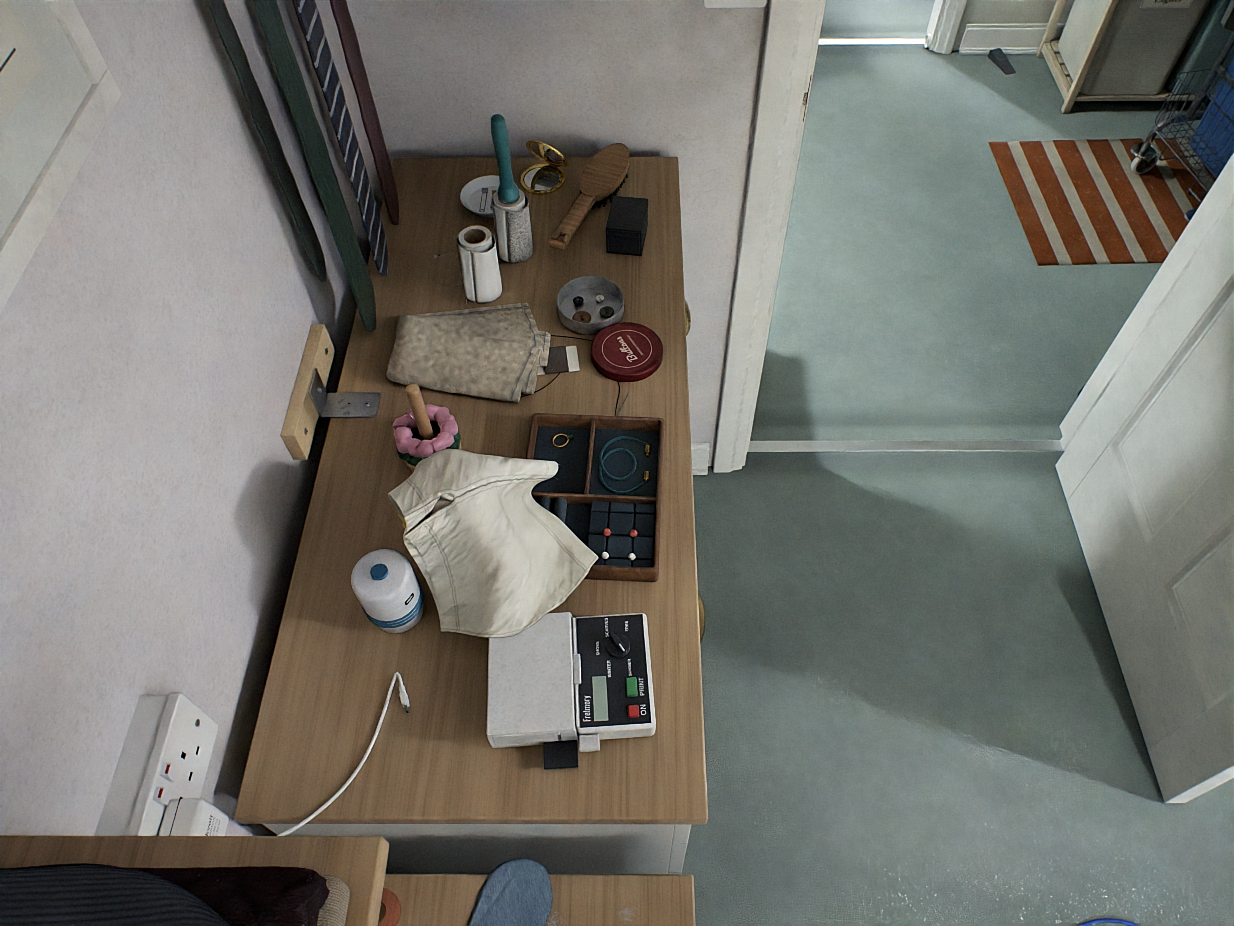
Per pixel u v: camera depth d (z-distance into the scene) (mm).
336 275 1265
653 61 1343
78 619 679
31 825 626
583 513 1053
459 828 939
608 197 1381
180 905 491
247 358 975
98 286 705
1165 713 1741
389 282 1285
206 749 807
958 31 3182
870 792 1769
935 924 1635
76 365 677
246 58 929
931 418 2294
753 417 2127
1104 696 1875
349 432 1133
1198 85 2944
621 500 1048
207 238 884
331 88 1045
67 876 501
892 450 2236
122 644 737
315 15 994
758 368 1915
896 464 2214
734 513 2138
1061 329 2464
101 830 700
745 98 1393
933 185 2816
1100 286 2557
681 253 1314
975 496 2159
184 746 768
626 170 1386
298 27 1124
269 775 892
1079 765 1795
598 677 908
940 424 2283
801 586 2027
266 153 1026
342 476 1095
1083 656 1925
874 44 3268
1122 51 2848
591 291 1268
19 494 614
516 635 925
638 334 1206
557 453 1103
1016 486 2174
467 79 1368
